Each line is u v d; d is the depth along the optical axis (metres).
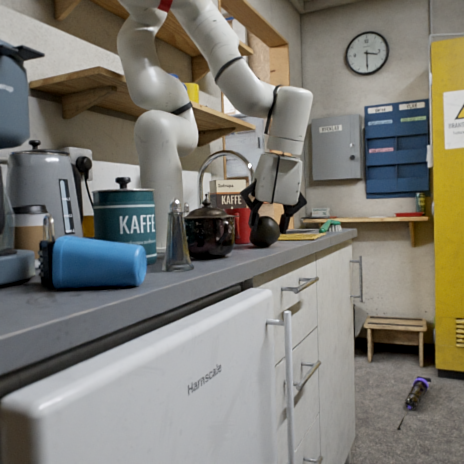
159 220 0.989
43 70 1.149
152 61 1.007
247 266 0.767
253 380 0.722
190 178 1.776
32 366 0.424
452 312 2.454
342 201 3.129
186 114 1.089
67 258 0.530
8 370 0.350
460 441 1.855
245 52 1.785
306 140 3.214
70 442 0.373
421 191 2.901
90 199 1.191
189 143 1.065
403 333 2.842
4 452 0.361
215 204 1.262
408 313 2.983
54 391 0.373
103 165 1.329
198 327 0.574
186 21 0.978
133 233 0.745
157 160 0.982
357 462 1.734
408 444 1.849
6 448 0.359
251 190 0.974
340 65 3.080
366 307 3.100
